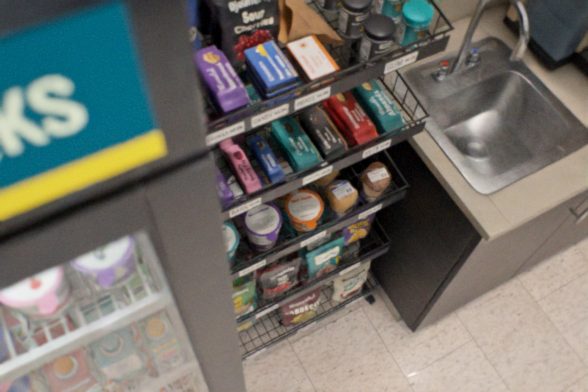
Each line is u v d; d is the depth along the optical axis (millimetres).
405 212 1715
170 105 311
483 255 1572
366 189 1544
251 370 2071
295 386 2050
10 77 246
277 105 1001
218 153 1650
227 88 998
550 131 1577
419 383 2076
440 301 1808
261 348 1904
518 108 1649
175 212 393
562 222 1781
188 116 326
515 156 1640
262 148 1250
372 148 1272
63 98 269
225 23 1002
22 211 320
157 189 361
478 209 1378
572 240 2200
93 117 288
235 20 1000
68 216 341
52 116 275
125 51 266
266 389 2040
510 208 1383
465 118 1684
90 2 238
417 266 1793
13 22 228
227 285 543
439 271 1673
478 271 1725
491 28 1683
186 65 294
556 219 1691
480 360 2129
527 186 1417
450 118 1647
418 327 2001
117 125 302
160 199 371
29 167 294
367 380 2073
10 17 225
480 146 1668
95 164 317
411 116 1368
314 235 1452
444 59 1608
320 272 1739
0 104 254
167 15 263
